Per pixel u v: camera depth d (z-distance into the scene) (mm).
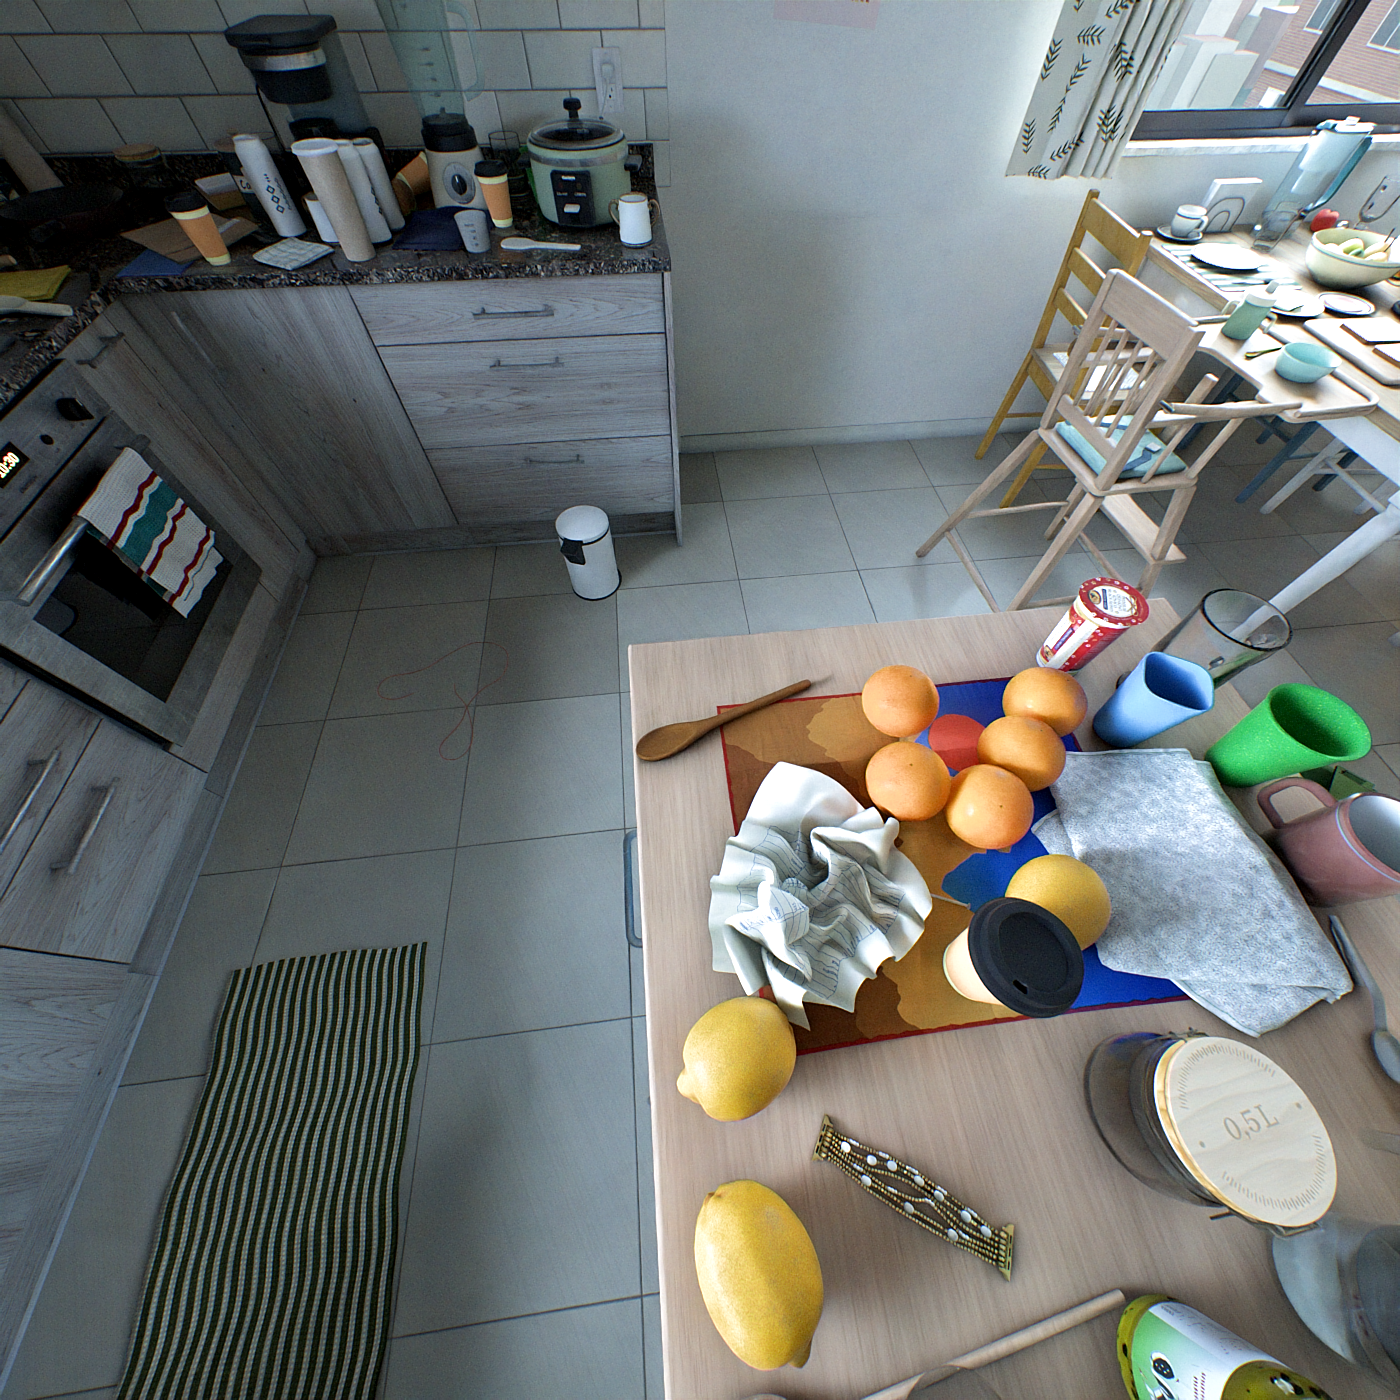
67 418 1090
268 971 1276
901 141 1635
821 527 2147
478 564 2021
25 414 1019
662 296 1398
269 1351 958
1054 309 1904
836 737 609
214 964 1293
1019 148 1582
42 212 1376
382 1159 1095
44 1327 975
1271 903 473
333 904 1368
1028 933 399
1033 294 2034
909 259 1893
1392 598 1964
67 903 1048
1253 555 2080
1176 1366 315
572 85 1465
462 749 1606
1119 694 575
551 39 1395
